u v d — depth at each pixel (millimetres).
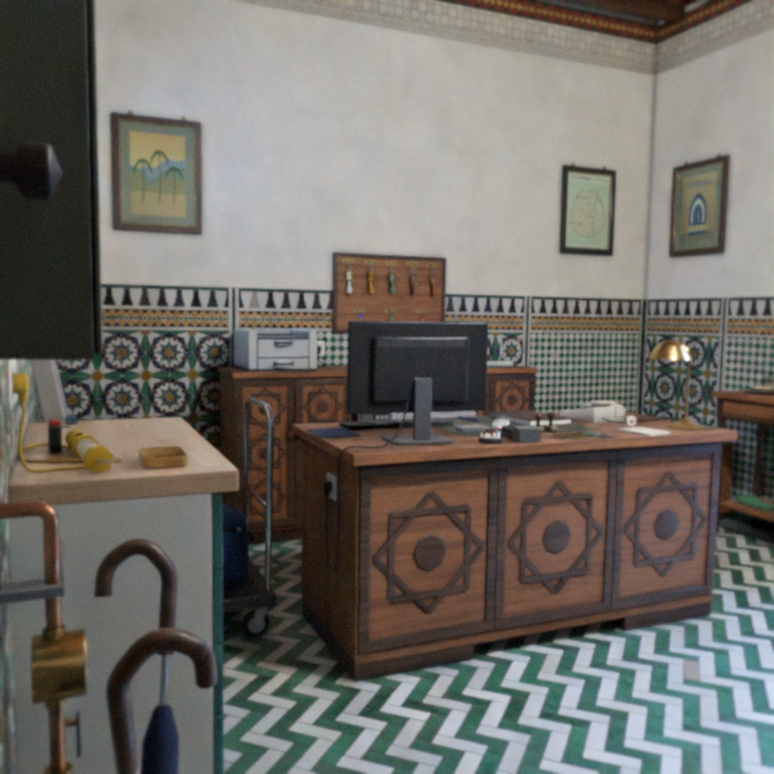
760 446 4303
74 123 660
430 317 4563
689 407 4859
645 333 5214
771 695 2393
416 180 4464
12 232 649
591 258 5008
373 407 2514
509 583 2635
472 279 4672
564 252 4891
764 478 4346
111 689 718
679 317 4921
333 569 2605
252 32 4015
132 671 718
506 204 4717
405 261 4464
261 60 4047
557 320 4943
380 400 2498
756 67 4335
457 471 2512
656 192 5090
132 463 1420
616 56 4934
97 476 1302
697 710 2294
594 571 2779
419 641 2507
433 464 2466
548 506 2670
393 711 2262
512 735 2141
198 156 3942
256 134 4073
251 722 2189
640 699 2355
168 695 1364
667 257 5011
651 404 5176
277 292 4195
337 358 4369
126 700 728
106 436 1728
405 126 4405
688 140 4819
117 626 1317
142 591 1329
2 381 1175
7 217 646
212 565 1379
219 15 3942
